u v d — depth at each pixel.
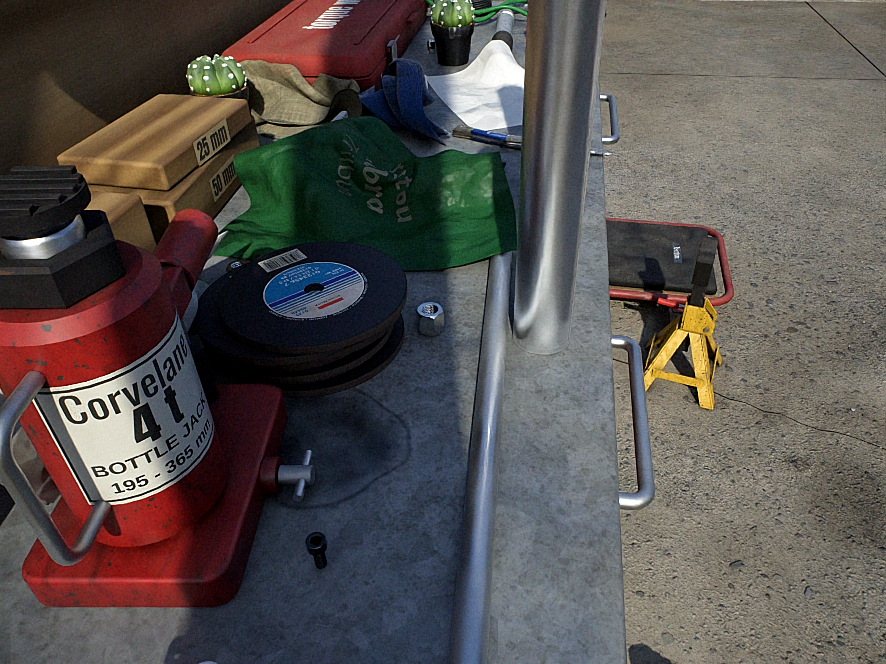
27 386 0.248
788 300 1.882
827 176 2.482
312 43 0.873
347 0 1.058
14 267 0.244
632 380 0.569
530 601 0.327
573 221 0.411
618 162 2.617
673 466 1.426
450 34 0.952
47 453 0.287
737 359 1.691
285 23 0.957
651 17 4.316
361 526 0.363
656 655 1.113
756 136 2.785
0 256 0.252
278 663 0.306
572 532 0.357
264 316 0.442
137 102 0.785
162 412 0.291
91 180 0.579
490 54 0.923
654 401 1.580
